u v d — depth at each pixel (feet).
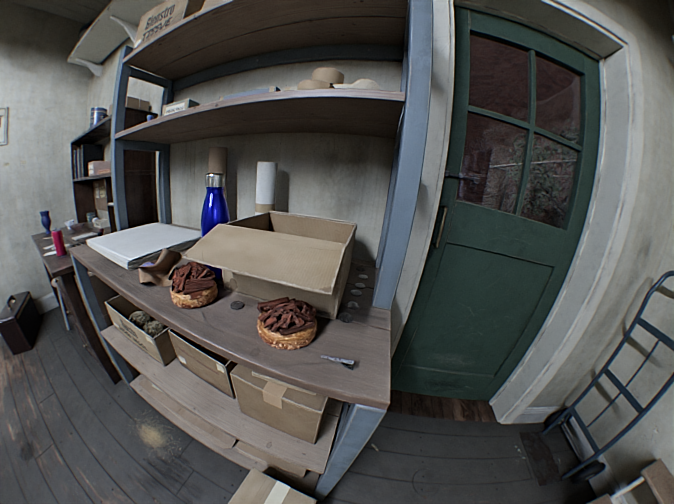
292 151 2.219
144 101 2.378
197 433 2.035
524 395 2.214
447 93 1.536
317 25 1.343
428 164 1.827
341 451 0.946
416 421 2.817
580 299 1.661
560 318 1.968
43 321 2.780
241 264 0.941
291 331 0.943
